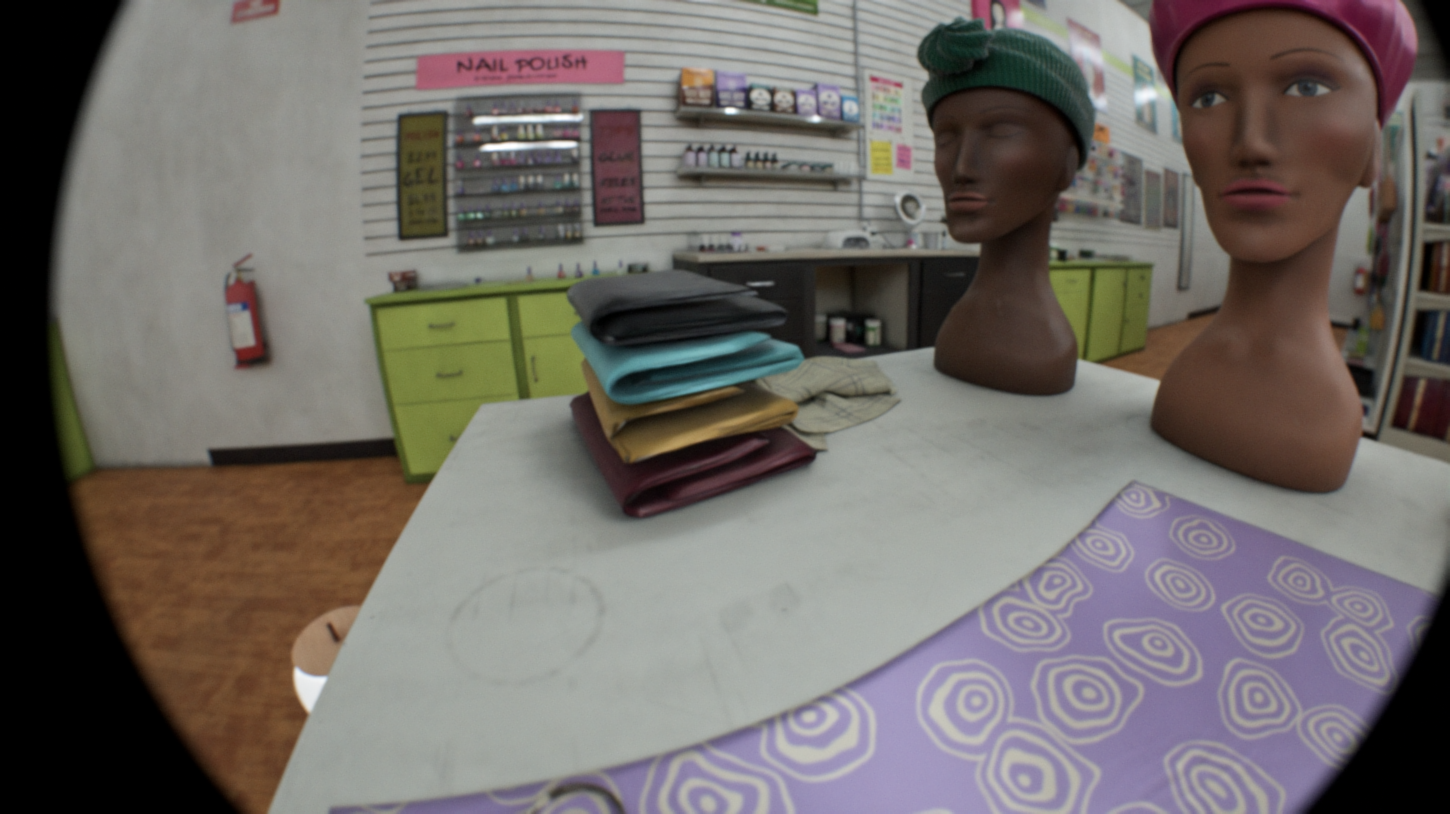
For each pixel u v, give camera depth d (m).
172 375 1.197
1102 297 2.979
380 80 1.486
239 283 1.262
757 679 0.133
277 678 0.559
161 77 0.948
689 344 0.254
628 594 0.174
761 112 2.068
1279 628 0.100
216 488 1.177
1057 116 0.349
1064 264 2.691
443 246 1.745
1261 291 0.217
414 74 1.547
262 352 1.370
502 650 0.134
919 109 2.572
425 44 1.536
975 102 0.359
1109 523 0.196
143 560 0.655
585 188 1.966
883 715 0.114
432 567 0.172
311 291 1.510
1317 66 0.131
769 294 1.760
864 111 2.431
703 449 0.264
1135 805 0.065
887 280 2.254
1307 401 0.179
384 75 1.498
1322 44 0.125
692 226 2.179
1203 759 0.069
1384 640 0.068
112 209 0.925
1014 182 0.359
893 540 0.210
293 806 0.051
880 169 2.518
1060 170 0.370
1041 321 0.402
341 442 1.643
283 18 1.204
